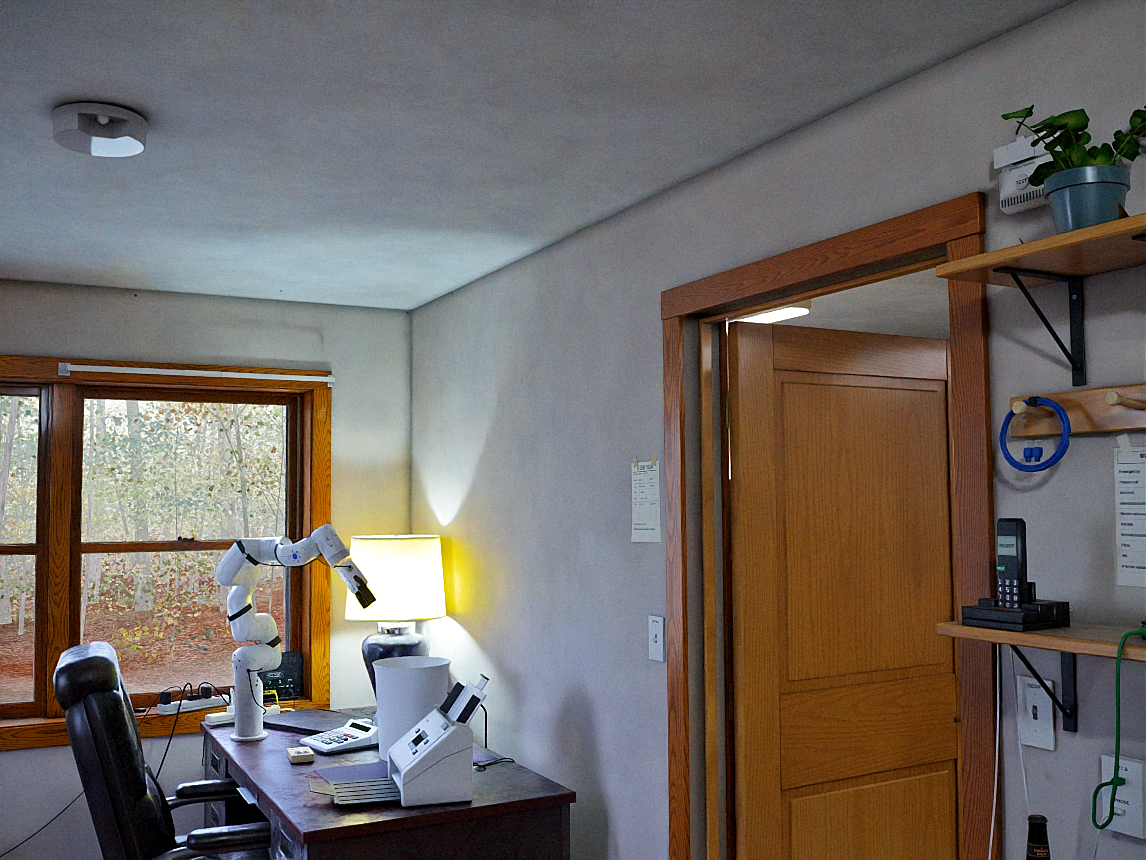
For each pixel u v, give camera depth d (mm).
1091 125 1733
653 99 2205
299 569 4435
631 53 1975
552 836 2959
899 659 2981
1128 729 1649
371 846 2717
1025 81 1849
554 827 2963
